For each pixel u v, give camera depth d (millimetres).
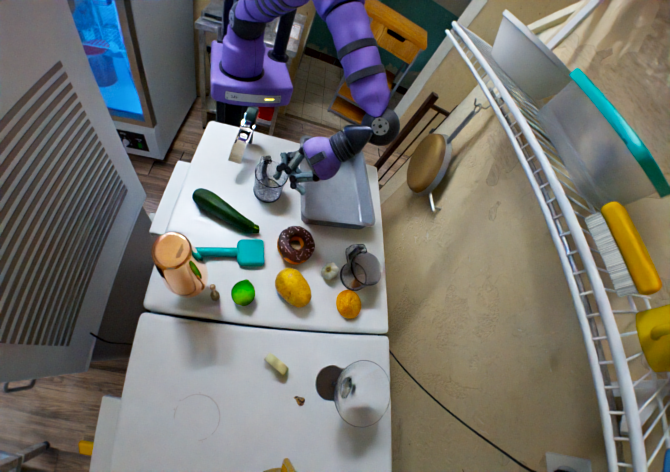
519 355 476
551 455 344
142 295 955
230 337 516
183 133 1658
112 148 556
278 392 503
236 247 608
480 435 466
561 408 364
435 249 829
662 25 258
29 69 261
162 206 590
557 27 494
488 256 618
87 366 554
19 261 319
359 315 654
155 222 567
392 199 1170
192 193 621
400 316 940
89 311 558
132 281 841
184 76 1404
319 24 2395
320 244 702
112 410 379
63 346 452
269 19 543
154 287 496
